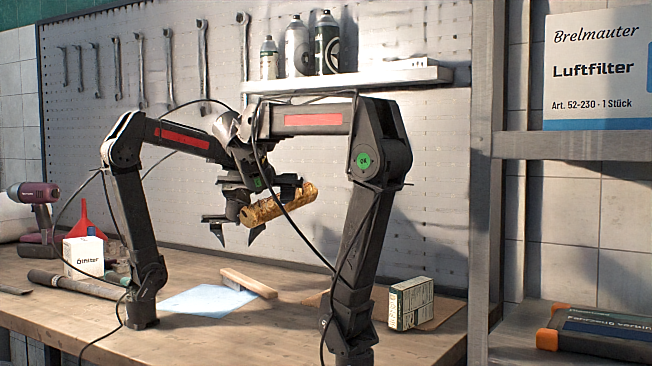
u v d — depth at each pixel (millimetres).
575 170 1158
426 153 1325
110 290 1292
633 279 1110
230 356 959
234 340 1034
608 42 876
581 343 897
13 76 2485
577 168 1155
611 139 769
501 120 1210
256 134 901
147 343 1022
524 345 948
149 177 1941
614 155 769
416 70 1217
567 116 916
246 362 933
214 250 1767
